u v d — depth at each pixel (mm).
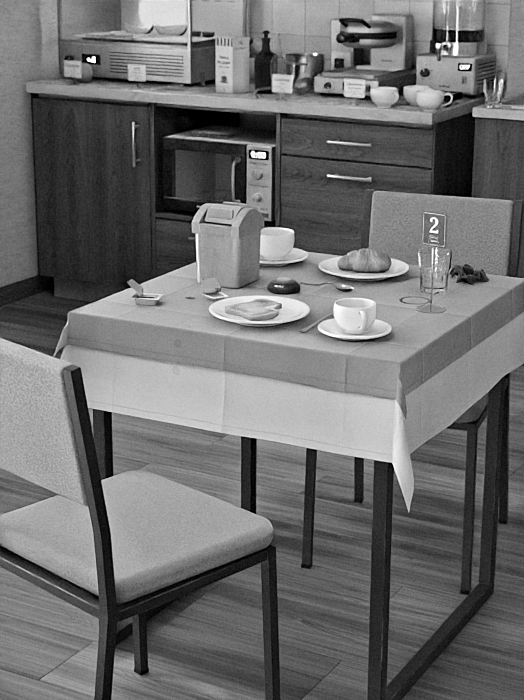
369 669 2831
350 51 5604
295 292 3069
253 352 2740
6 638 3187
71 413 2274
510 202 3566
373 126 5041
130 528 2624
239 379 2774
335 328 2779
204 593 3404
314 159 5185
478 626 3254
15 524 2639
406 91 5065
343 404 2679
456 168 5154
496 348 3084
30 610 3316
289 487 4033
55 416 2310
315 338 2748
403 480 2611
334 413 2692
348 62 5609
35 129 5759
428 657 3057
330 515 3847
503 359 3147
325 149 5154
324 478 4098
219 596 3389
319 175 5191
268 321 2781
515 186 4896
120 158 5594
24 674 3038
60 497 2761
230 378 2783
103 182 5661
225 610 3321
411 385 2658
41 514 2683
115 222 5680
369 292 3083
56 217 5816
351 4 5700
